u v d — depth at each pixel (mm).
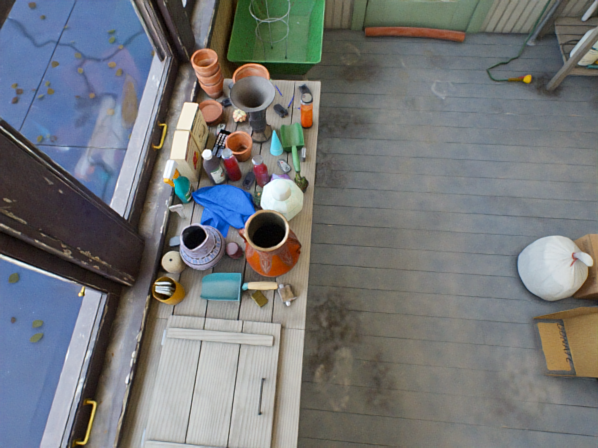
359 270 2205
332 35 2944
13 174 742
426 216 2319
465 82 2710
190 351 1229
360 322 2090
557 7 2589
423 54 2829
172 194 1420
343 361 2015
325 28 2975
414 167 2457
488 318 2070
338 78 2772
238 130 1587
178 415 1158
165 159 1474
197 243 1378
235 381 1193
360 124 2606
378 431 1881
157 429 1145
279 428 1150
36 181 804
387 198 2378
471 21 2792
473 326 2057
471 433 1861
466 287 2141
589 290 1967
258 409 1121
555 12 2623
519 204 2325
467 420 1884
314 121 1588
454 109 2622
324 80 2771
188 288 1332
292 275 1334
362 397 1944
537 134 2515
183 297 1311
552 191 2349
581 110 2575
